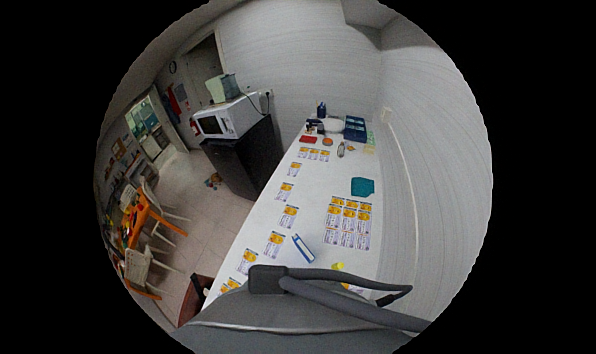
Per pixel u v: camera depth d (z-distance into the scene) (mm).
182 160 2467
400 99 385
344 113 1050
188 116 1775
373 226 455
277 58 817
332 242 443
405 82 303
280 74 942
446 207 134
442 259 95
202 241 1240
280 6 342
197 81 1310
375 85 735
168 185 1965
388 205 449
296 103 1142
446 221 124
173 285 798
